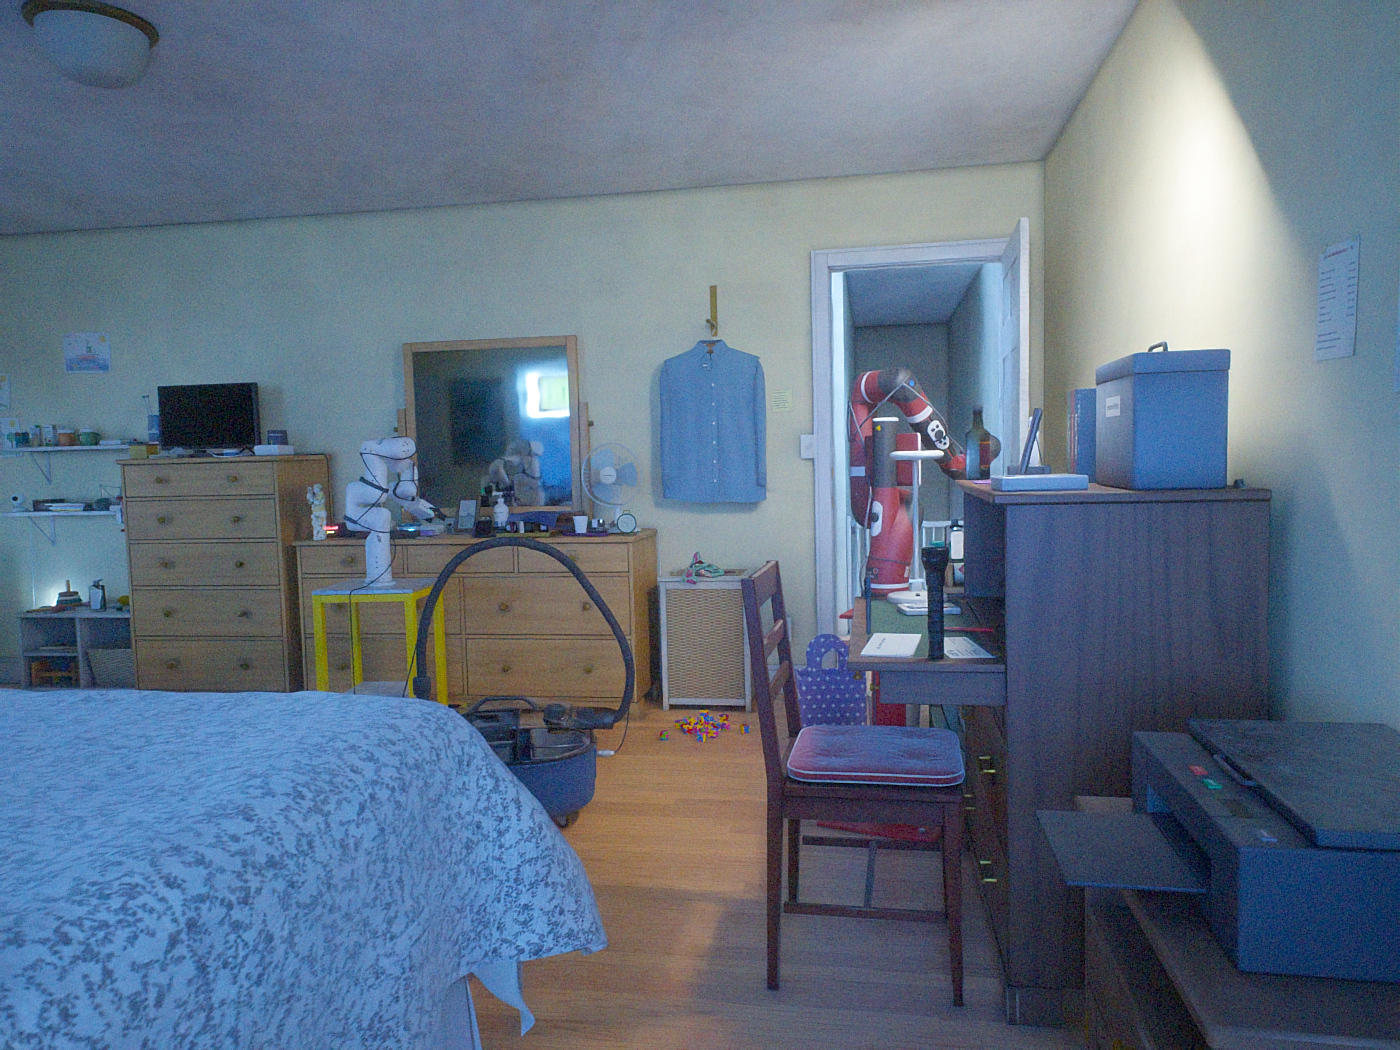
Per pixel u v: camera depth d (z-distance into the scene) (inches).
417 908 51.12
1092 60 128.14
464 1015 62.26
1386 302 58.91
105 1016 31.59
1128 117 116.34
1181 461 73.98
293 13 109.09
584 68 125.73
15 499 204.75
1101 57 127.27
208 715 58.09
